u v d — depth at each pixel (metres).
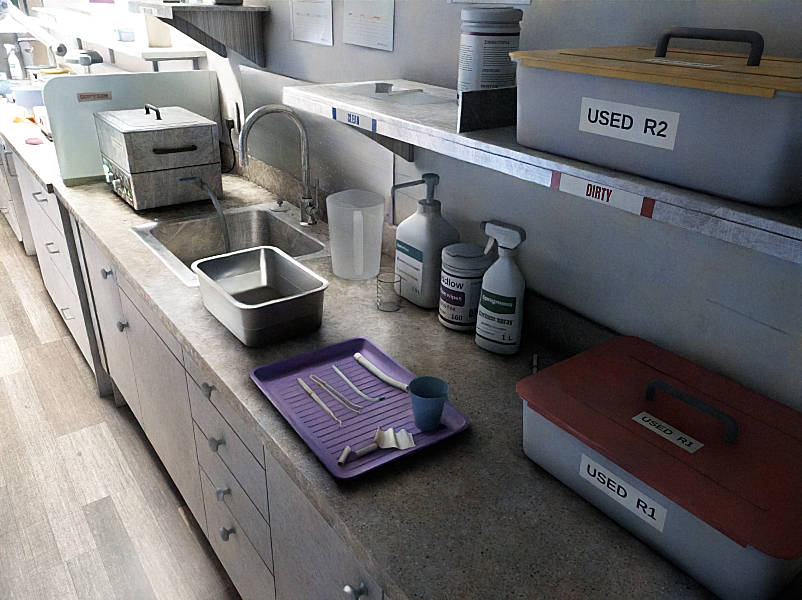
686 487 0.773
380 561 0.811
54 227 2.515
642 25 1.005
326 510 0.909
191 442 1.678
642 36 1.009
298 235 1.905
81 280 2.443
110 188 2.232
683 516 0.777
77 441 2.411
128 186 1.975
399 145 1.515
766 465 0.814
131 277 1.589
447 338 1.330
